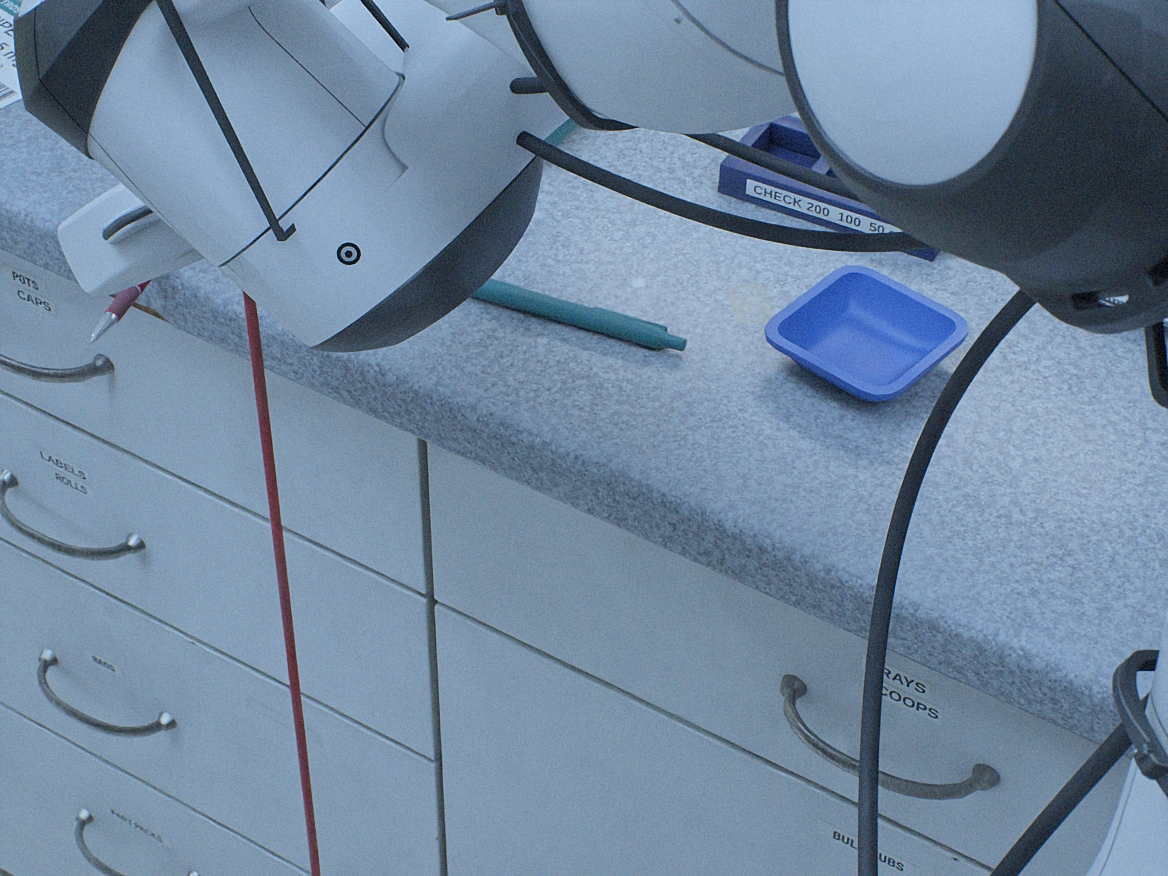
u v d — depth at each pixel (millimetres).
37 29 773
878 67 451
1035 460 1090
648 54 613
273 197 784
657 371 1133
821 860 1224
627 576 1167
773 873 1256
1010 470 1085
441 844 1446
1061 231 449
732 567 1076
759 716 1177
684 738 1225
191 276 1185
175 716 1533
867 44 451
